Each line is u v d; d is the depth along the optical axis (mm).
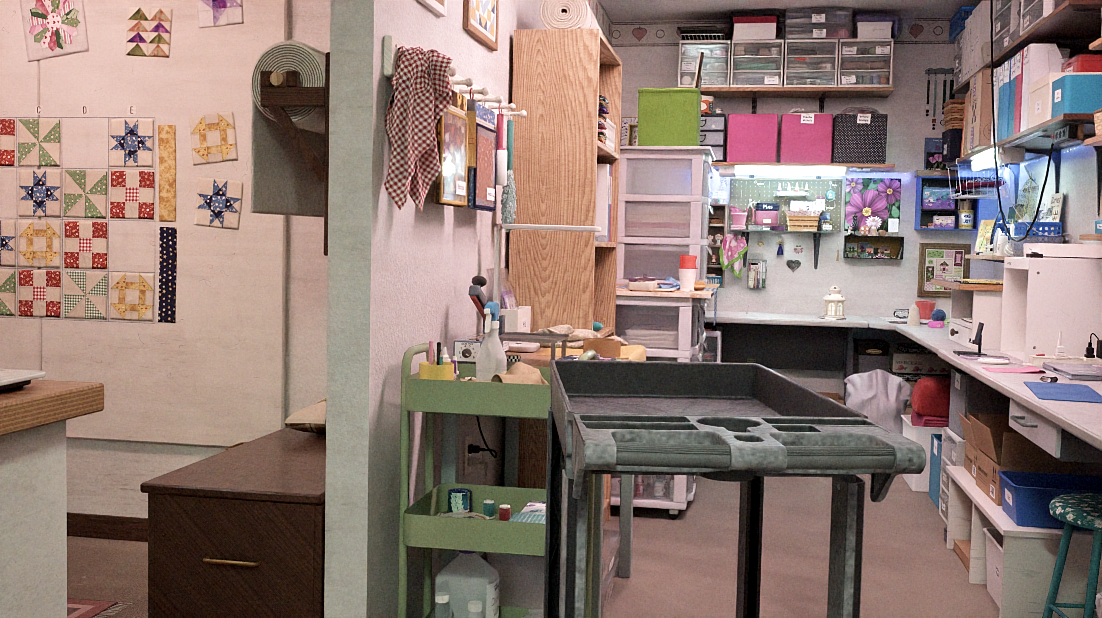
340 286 2382
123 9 3702
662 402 2192
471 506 2752
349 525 2409
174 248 3715
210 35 3651
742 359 6022
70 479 3868
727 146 5774
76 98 3751
